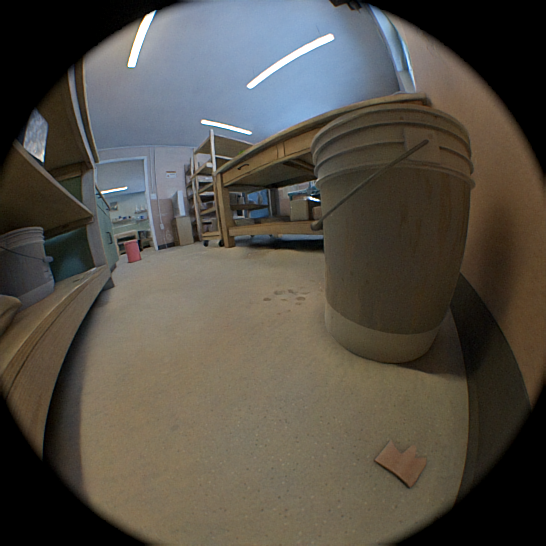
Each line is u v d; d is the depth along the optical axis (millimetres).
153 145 2366
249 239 2417
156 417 155
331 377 219
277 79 1297
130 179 3579
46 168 271
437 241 134
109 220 1447
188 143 2789
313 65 992
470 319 182
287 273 718
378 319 206
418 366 190
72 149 319
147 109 1302
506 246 89
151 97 1100
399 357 206
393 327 195
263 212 4354
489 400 58
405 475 58
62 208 321
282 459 116
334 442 126
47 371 83
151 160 2473
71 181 502
